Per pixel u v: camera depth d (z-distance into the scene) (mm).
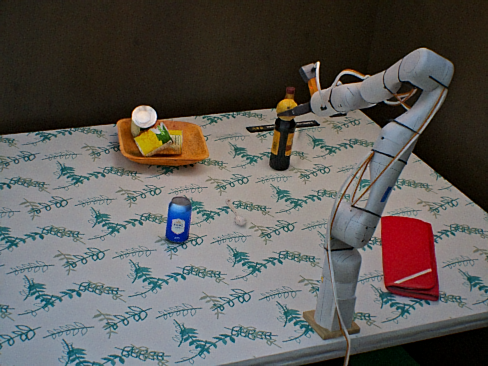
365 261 3498
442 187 3970
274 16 4257
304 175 3925
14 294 3136
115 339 3019
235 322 3148
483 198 4060
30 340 2972
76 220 3501
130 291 3214
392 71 3082
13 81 3899
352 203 3009
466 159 4114
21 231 3411
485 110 3997
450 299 3374
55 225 3462
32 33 3852
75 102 4042
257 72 4335
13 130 3981
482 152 4036
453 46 4102
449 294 3396
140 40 4049
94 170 3780
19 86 3917
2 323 3019
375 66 4513
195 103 4271
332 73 4497
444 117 4191
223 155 3979
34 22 3837
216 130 4138
